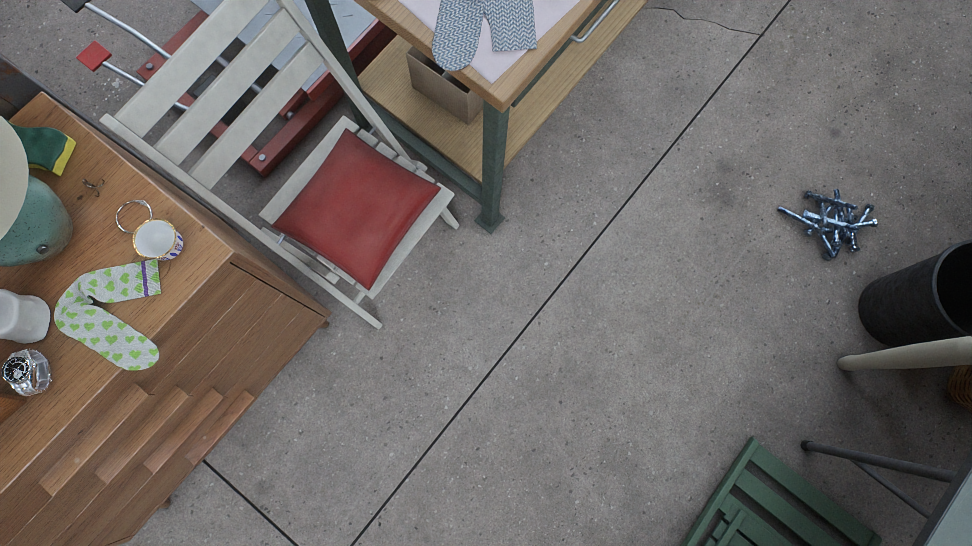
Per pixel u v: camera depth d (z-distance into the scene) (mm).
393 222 1355
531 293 1858
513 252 1885
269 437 1760
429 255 1880
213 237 998
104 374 949
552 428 1772
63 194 1011
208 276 984
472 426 1771
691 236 1902
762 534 1678
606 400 1791
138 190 1014
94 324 963
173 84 1108
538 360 1814
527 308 1848
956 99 2009
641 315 1847
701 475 1749
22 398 935
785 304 1858
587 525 1717
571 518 1720
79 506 1168
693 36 2052
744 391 1801
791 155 1963
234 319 1177
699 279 1872
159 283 978
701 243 1897
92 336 958
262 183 1925
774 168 1953
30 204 886
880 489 1747
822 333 1841
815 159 1961
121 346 956
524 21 1060
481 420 1775
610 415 1782
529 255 1884
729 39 2050
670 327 1840
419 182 1383
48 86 1987
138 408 1017
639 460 1756
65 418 935
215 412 1431
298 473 1739
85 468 1006
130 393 1014
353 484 1734
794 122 1988
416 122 1759
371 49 1974
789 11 2074
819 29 2060
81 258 988
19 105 1065
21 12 2042
